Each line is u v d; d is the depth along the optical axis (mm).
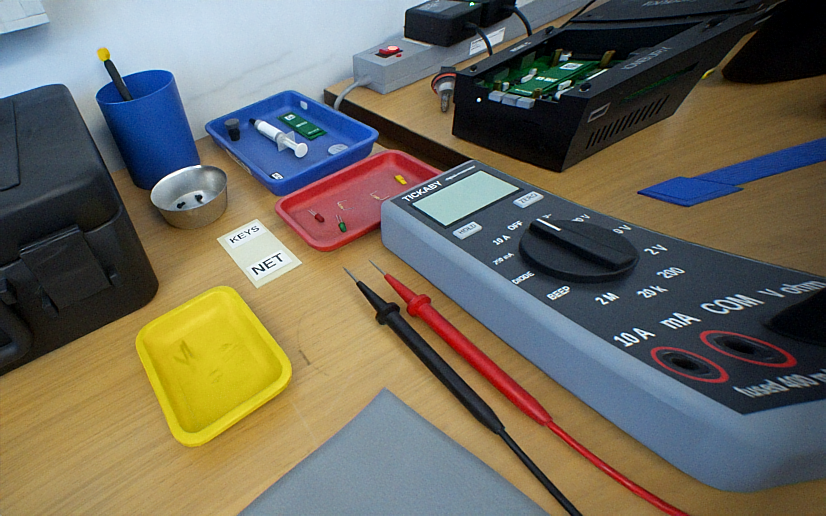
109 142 518
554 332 220
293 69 575
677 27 372
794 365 198
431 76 553
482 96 387
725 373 196
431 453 222
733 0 450
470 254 258
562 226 247
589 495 206
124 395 281
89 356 311
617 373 203
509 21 566
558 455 216
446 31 508
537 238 250
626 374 201
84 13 444
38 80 456
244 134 527
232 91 553
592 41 406
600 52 404
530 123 363
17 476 257
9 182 271
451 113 474
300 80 587
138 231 418
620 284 228
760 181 328
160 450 249
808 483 214
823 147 341
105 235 289
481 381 245
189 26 492
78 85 474
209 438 233
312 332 290
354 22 579
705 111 392
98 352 313
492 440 223
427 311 271
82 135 316
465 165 325
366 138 440
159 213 435
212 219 402
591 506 204
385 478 217
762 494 210
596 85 333
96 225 283
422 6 544
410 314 278
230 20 508
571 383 227
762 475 195
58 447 264
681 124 385
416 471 217
